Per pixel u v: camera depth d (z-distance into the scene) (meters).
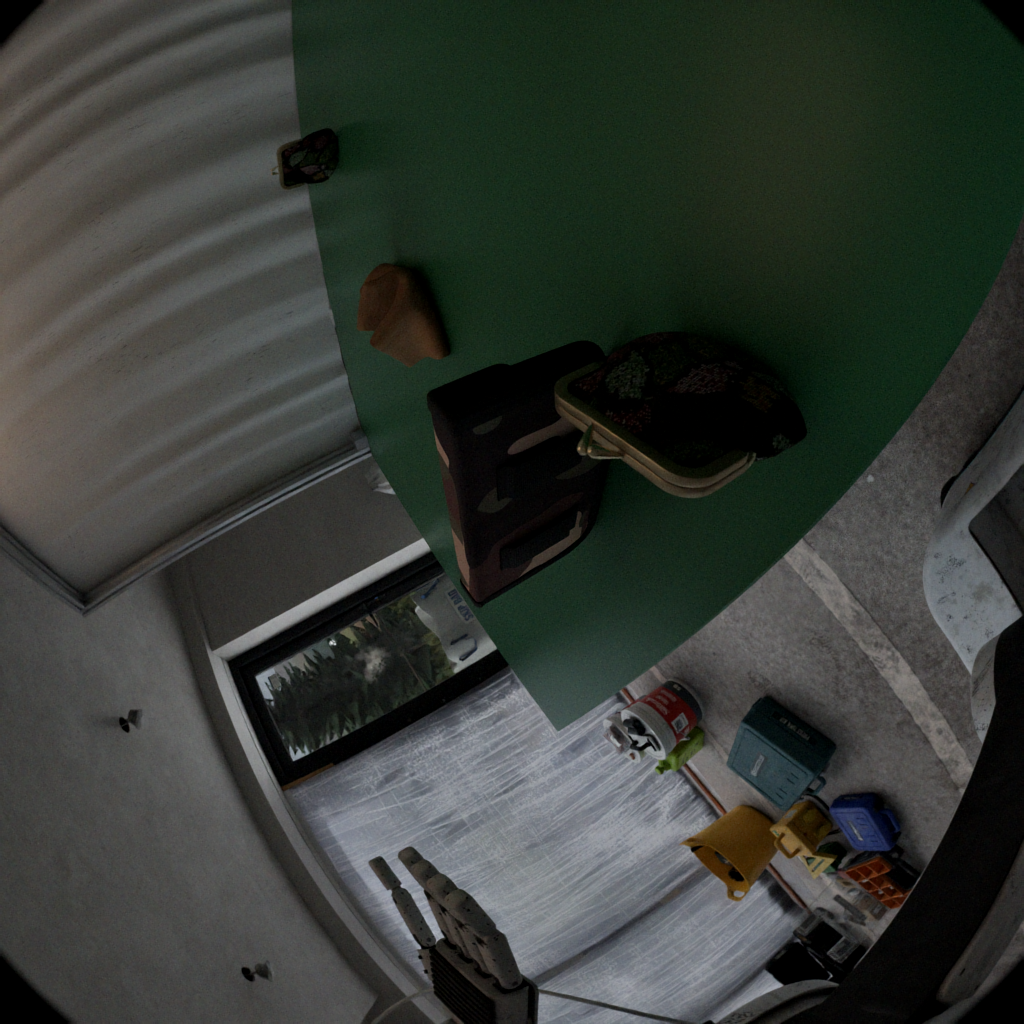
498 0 0.140
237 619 2.657
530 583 0.562
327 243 0.677
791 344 0.150
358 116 0.349
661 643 0.349
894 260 0.095
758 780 1.459
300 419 1.050
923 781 0.813
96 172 0.344
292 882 1.677
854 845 1.075
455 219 0.312
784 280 0.138
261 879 1.448
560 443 0.241
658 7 0.093
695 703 1.893
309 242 0.740
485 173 0.251
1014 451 0.282
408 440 0.772
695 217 0.156
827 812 1.308
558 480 0.275
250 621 2.660
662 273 0.188
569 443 0.245
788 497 0.186
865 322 0.117
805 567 1.111
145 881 0.735
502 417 0.210
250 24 0.308
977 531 0.375
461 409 0.206
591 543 0.377
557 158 0.197
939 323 0.091
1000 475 0.309
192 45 0.277
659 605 0.327
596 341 0.254
